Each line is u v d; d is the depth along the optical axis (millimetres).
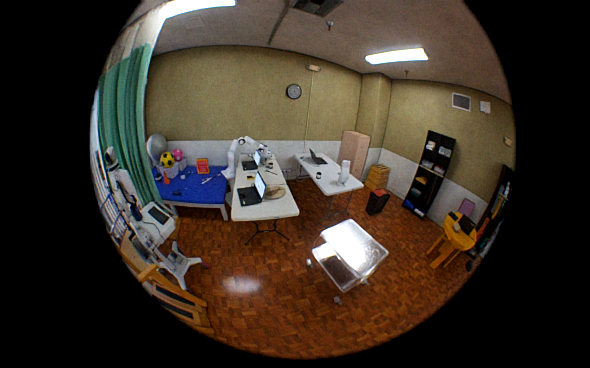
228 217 1846
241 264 1112
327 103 3189
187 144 2187
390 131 3196
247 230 1700
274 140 2950
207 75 2001
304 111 3030
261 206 1385
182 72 1722
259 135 2799
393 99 3019
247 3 848
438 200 1730
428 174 2081
